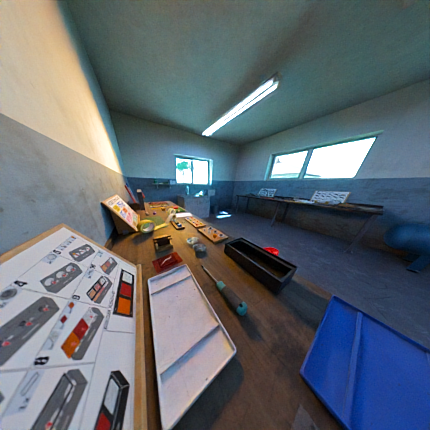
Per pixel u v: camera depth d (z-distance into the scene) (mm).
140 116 2013
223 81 1302
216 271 401
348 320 259
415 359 202
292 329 243
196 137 2739
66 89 461
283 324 252
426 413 154
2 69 213
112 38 928
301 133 2224
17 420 91
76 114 505
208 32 883
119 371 165
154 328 239
